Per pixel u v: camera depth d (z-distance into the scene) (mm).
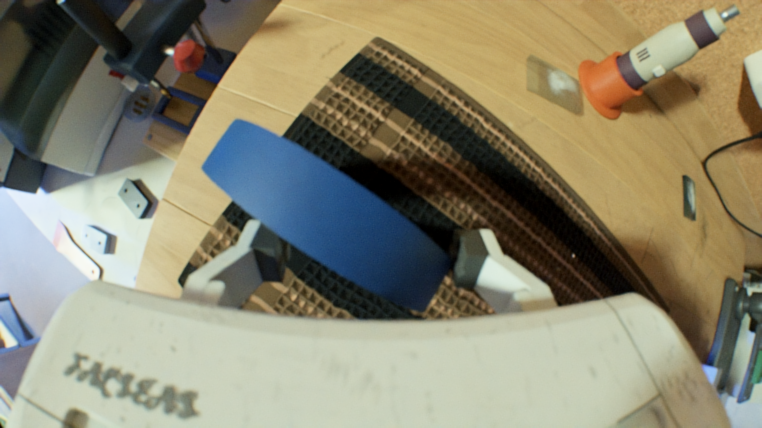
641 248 265
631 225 264
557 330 62
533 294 82
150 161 307
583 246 239
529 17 272
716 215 340
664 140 307
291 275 189
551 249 231
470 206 220
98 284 52
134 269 285
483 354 57
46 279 721
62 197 260
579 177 252
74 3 80
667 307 266
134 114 306
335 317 191
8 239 646
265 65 207
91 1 94
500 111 242
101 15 109
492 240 105
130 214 292
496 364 55
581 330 62
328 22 222
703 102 259
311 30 218
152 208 302
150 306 53
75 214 265
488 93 242
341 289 195
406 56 227
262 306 182
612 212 258
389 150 213
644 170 282
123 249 284
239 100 199
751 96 180
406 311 201
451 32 244
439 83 230
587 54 286
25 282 663
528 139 244
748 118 208
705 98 251
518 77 252
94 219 275
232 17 354
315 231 76
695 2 154
